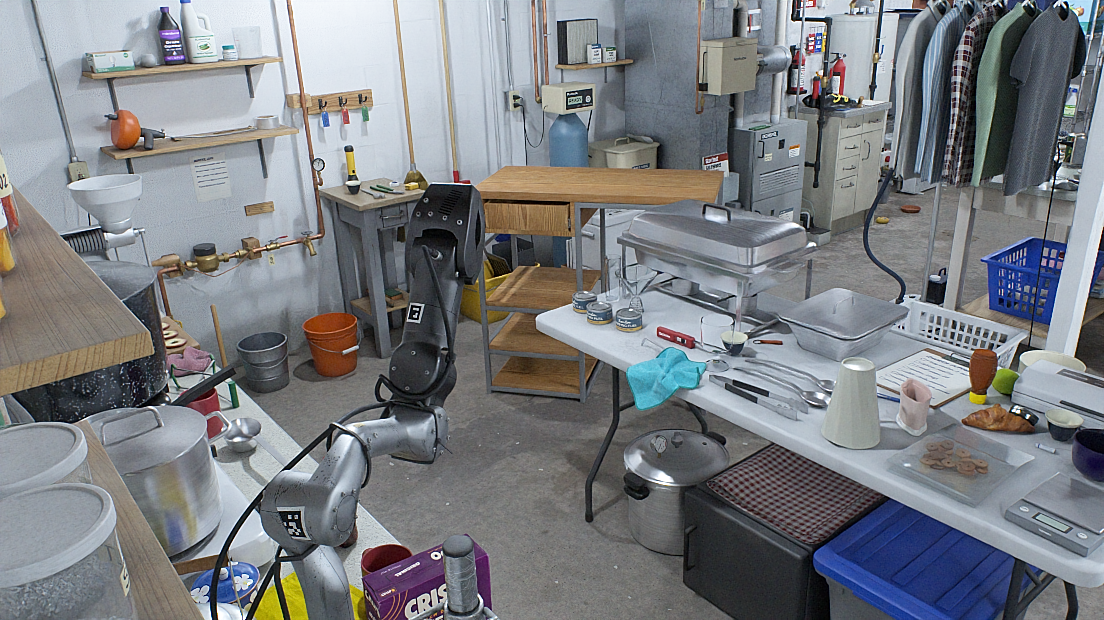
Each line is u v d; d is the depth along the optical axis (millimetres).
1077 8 6729
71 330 587
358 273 4631
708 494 2553
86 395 1742
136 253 3879
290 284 4399
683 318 2780
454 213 1046
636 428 3622
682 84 4959
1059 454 1949
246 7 3883
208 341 4208
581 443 3523
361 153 4445
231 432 1834
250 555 1416
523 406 3841
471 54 4695
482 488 3239
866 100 5965
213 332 4211
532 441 3551
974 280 5134
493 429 3656
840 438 2004
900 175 3812
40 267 723
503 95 4905
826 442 2033
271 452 1697
